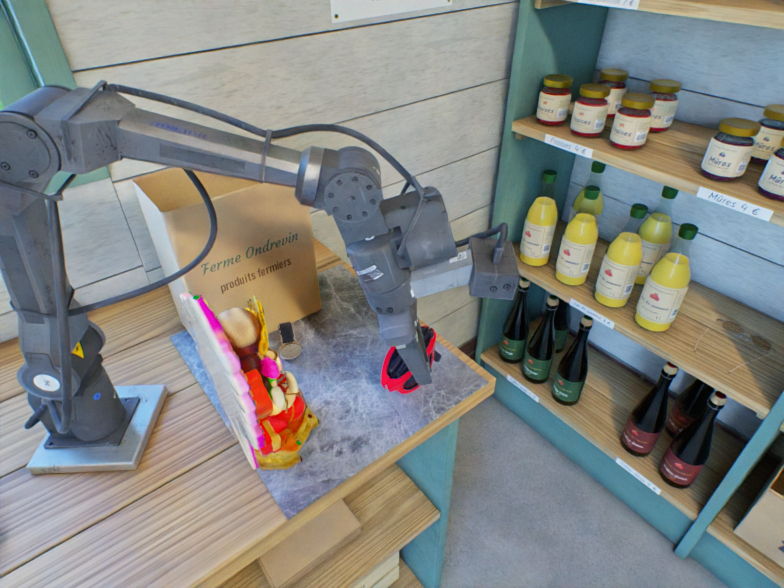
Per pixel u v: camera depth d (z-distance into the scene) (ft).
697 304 4.368
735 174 3.224
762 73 3.664
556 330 5.624
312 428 2.237
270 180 1.502
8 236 1.568
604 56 4.511
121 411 2.212
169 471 2.100
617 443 4.881
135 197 2.820
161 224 2.185
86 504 1.990
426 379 2.087
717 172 3.249
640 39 4.222
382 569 3.911
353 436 2.217
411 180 1.663
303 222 2.537
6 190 1.430
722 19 2.827
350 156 1.553
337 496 2.075
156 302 2.992
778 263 4.052
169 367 2.572
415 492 3.431
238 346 1.818
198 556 1.827
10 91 2.437
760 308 4.290
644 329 4.120
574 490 5.194
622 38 4.332
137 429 2.207
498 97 4.270
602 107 3.753
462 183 4.513
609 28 4.385
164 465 2.123
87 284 2.902
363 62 3.312
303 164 1.490
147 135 1.408
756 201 3.076
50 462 2.082
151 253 3.032
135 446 2.138
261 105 3.021
